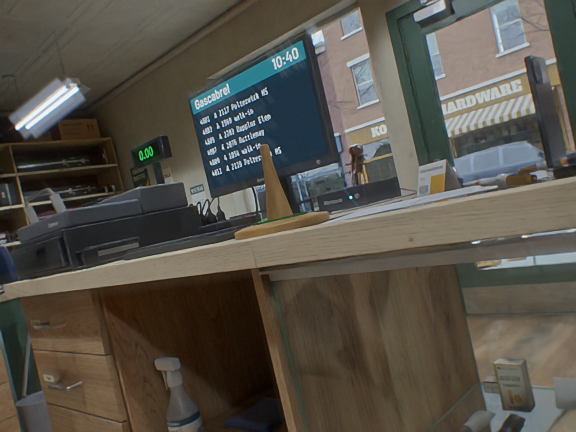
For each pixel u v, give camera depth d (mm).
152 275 884
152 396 1187
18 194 5378
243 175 1229
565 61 2830
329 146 1041
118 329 1153
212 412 1294
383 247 553
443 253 537
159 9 4160
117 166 6157
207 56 4822
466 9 3143
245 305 1420
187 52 5009
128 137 5996
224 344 1351
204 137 1304
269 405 1272
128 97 5852
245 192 4993
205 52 4831
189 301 1295
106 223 1265
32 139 5649
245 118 1191
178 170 5439
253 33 4375
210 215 1607
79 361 1236
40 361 1419
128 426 1148
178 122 5298
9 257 3277
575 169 469
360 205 1043
